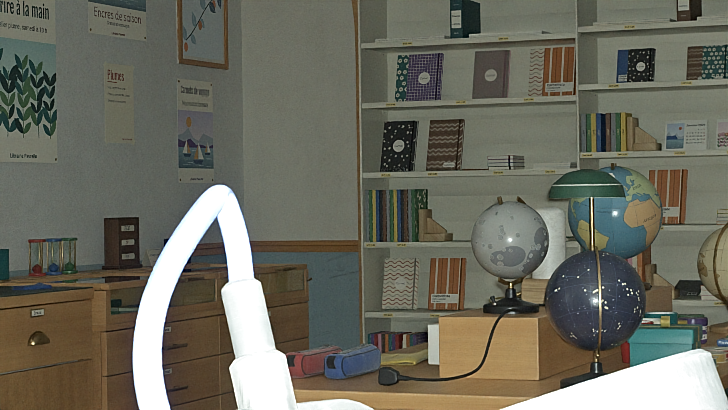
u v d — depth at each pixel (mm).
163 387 286
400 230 6903
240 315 330
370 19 7043
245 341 329
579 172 4231
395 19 7191
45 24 6073
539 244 3813
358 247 6979
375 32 7091
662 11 6755
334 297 7330
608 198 4460
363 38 6973
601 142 6588
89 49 6349
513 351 3597
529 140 6971
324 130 7341
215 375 6007
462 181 7082
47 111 6078
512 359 3598
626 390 244
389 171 7042
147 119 6733
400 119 7186
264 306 333
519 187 6989
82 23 6307
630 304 3343
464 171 6779
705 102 6694
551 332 3664
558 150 6924
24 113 5947
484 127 7044
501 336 3607
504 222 3692
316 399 3465
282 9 7411
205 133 7159
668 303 4673
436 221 7130
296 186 7394
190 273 6039
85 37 6324
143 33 6700
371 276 7021
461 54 7078
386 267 7076
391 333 6992
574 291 3342
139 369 287
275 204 7434
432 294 6972
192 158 7053
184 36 6996
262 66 7451
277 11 7421
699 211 6707
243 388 326
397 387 3490
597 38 6856
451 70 7097
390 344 6922
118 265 6336
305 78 7373
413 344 6880
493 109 7027
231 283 332
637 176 4512
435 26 7122
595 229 4476
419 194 6928
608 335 3349
